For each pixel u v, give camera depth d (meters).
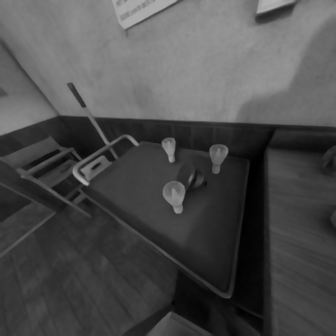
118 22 0.381
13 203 1.113
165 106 0.499
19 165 0.967
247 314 0.244
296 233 0.198
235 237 0.257
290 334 0.131
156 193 0.391
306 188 0.254
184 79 0.393
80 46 0.518
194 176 0.306
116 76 0.525
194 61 0.347
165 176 0.445
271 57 0.270
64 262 0.977
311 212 0.218
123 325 0.676
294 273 0.164
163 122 0.554
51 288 0.860
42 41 0.619
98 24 0.417
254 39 0.265
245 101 0.348
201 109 0.430
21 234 1.209
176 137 0.584
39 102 1.064
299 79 0.270
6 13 0.618
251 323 0.219
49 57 0.676
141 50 0.401
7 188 1.061
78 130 1.216
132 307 0.723
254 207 0.366
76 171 0.452
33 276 0.938
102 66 0.528
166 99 0.475
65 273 0.917
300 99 0.290
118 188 0.439
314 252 0.177
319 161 0.303
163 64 0.395
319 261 0.169
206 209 0.320
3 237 1.110
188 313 0.670
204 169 0.439
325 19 0.211
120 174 0.501
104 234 1.100
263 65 0.284
